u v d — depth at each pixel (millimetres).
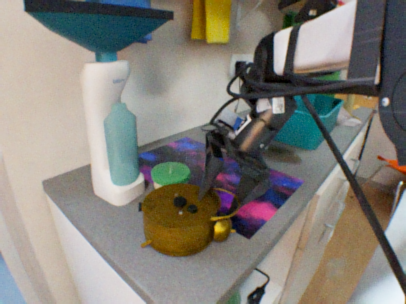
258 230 422
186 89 810
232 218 449
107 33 375
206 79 869
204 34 698
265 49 335
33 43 448
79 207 460
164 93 745
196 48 788
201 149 719
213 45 844
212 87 907
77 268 555
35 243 564
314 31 245
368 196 2133
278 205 487
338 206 1083
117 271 356
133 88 658
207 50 829
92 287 512
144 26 429
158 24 453
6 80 431
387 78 143
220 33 689
